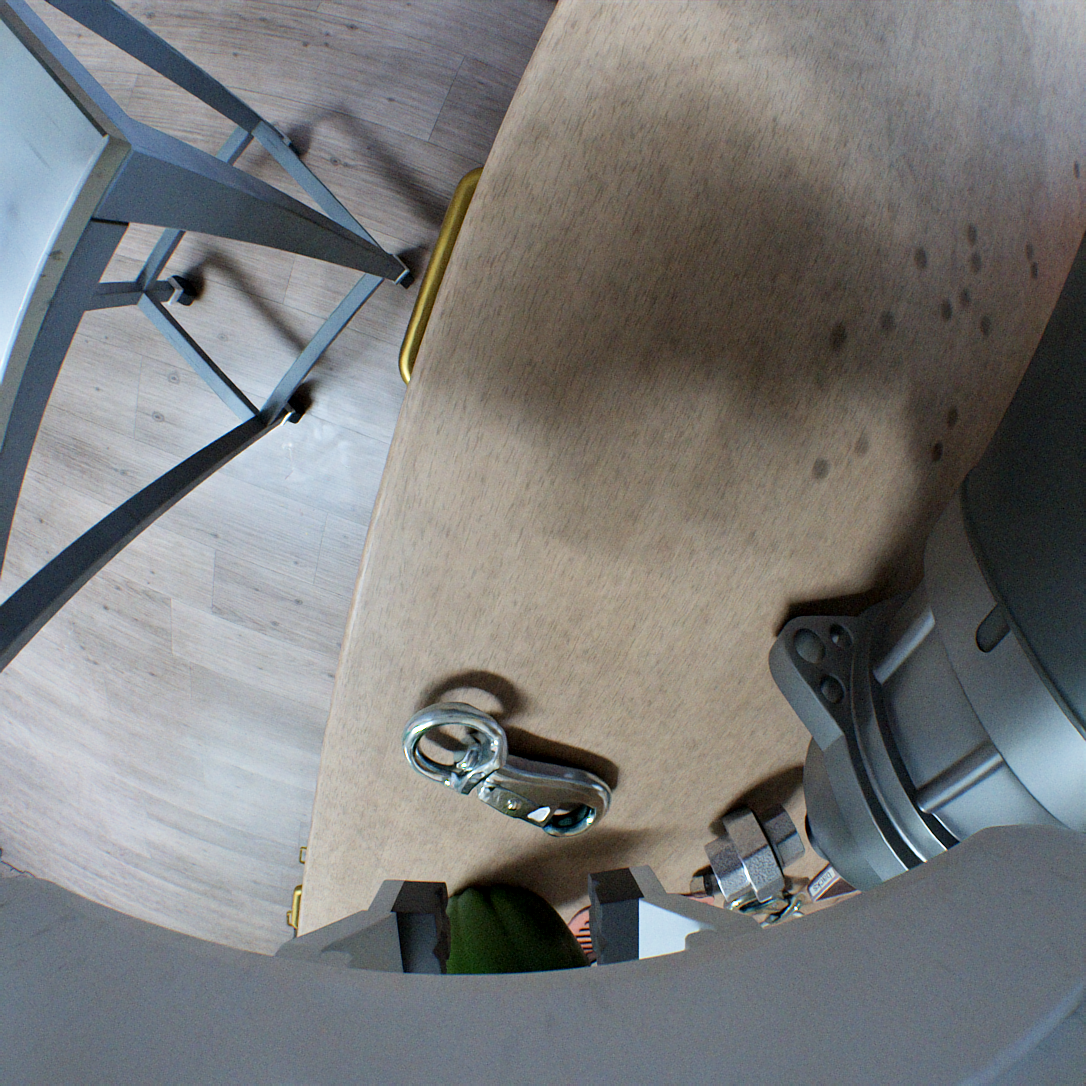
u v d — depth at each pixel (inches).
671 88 4.21
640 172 4.61
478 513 6.03
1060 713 2.65
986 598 3.68
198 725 48.92
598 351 5.42
